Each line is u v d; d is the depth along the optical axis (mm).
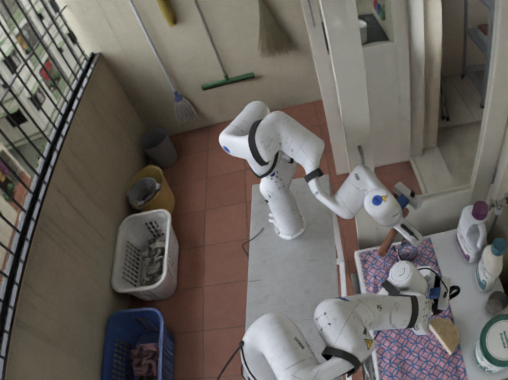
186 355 2266
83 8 2477
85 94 2501
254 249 1572
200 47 2854
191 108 3224
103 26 2620
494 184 1294
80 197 2270
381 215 951
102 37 2691
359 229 1482
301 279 1445
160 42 2787
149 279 2588
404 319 839
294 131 1019
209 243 2720
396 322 837
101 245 2398
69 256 2043
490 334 1013
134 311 2221
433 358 1156
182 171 3204
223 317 2366
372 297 840
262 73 3076
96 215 2412
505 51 879
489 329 1023
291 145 1021
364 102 1019
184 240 2787
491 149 1173
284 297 1419
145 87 3096
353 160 1190
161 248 2663
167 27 2694
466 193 1350
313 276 1440
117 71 2947
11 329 1464
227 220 2799
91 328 2075
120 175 2831
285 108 3350
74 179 2238
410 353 1190
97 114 2631
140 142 3148
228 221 2792
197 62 2956
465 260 1326
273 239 1578
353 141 1128
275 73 3082
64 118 2315
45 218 1901
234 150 1089
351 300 788
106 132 2725
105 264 2395
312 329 1320
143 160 3273
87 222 2295
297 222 1522
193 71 3018
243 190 2925
